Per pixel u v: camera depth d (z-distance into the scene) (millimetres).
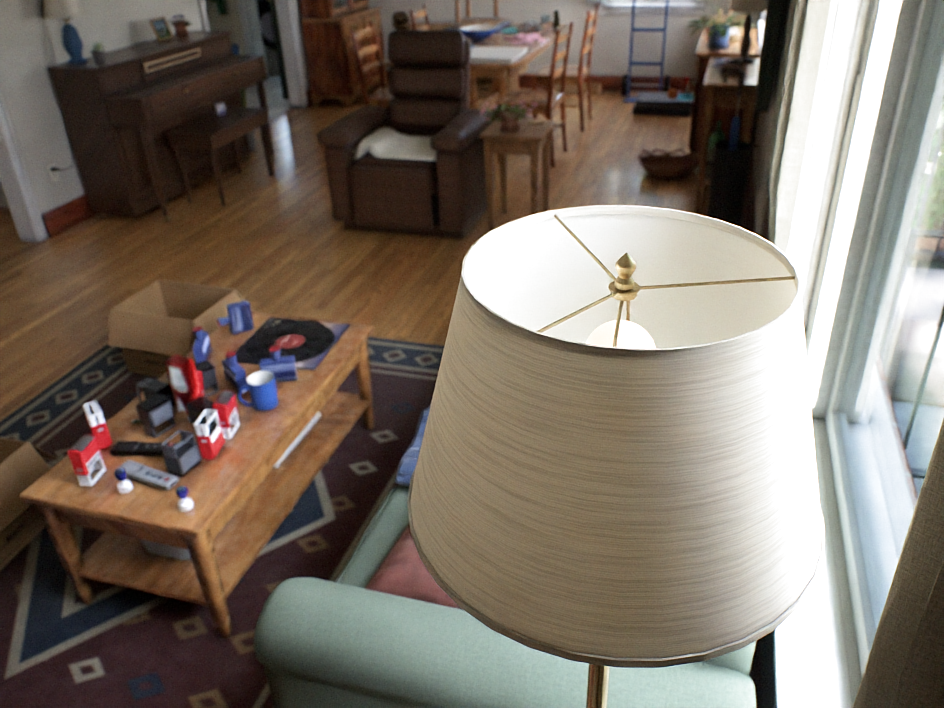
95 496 2059
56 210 4957
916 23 1486
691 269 759
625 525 557
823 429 1923
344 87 7655
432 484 668
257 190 5577
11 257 4652
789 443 585
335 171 4580
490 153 4508
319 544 2478
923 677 464
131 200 5051
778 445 575
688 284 627
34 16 4651
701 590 576
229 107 5711
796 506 609
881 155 1624
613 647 588
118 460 2190
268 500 2463
